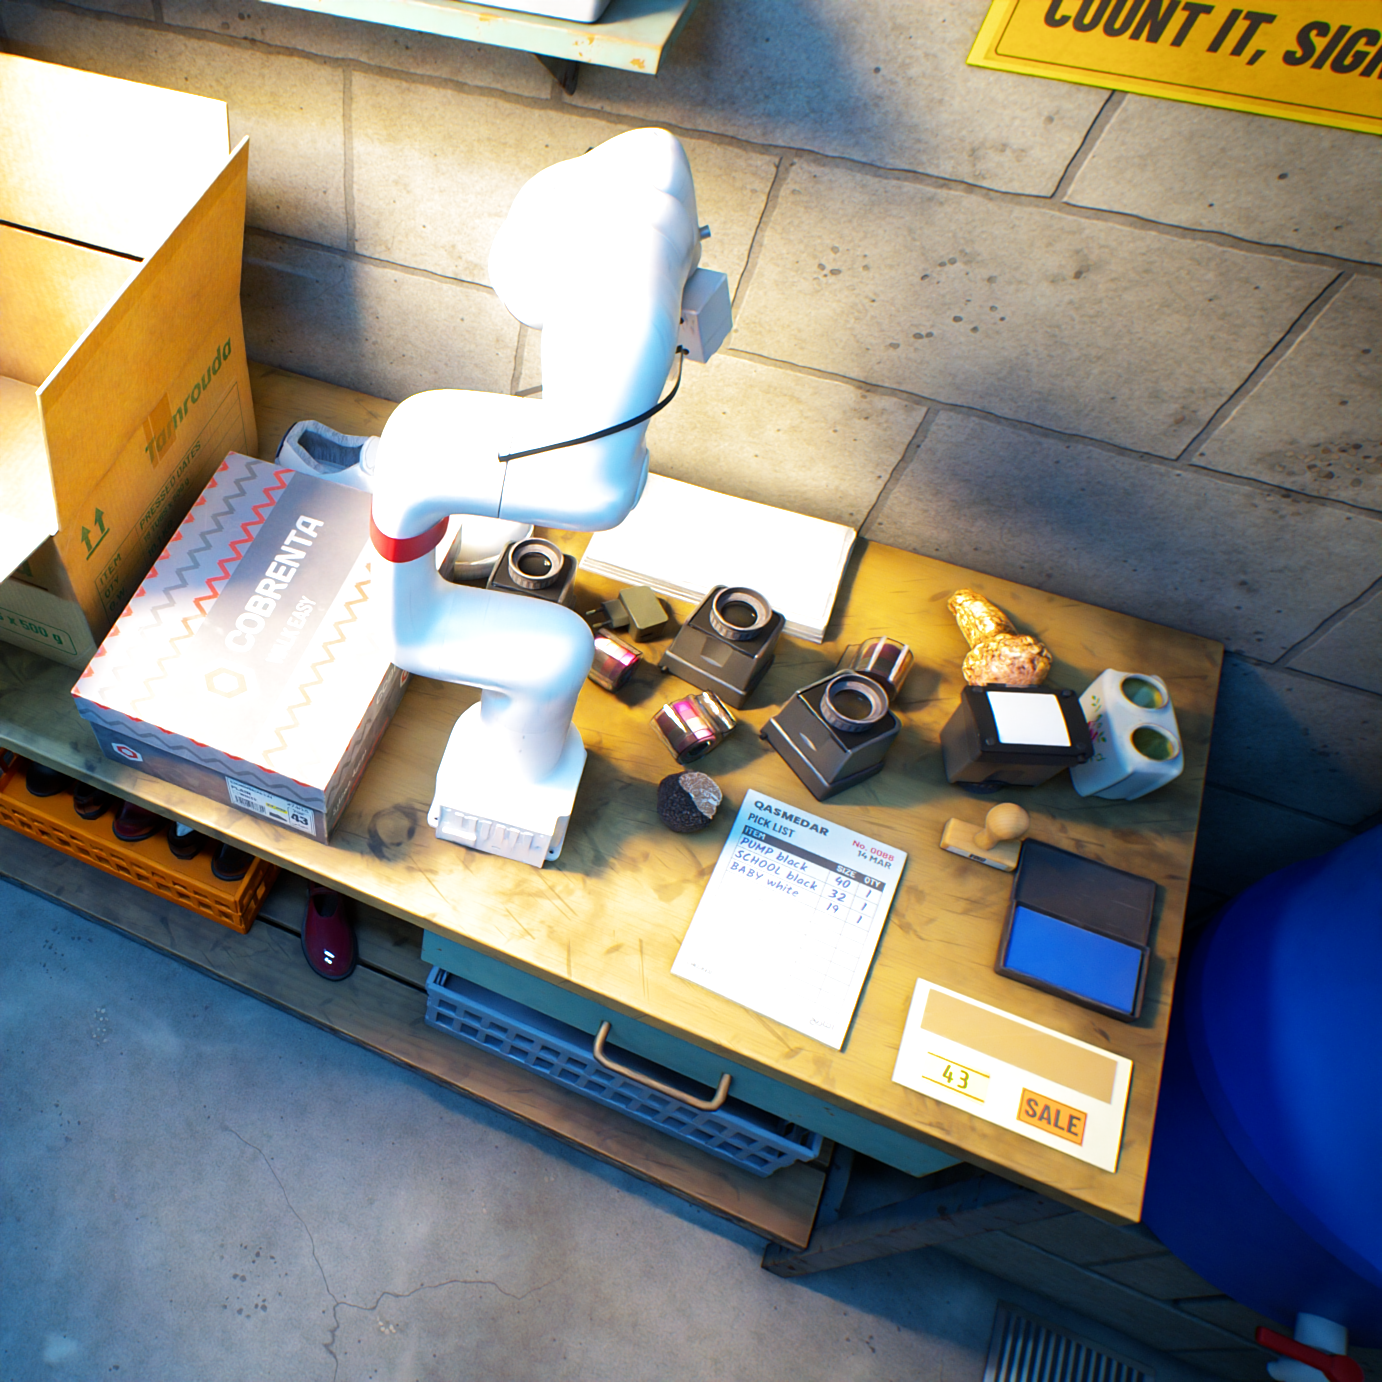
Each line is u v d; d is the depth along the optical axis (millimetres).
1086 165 859
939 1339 1594
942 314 1002
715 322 882
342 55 1060
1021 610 1176
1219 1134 1129
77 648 1184
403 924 1746
